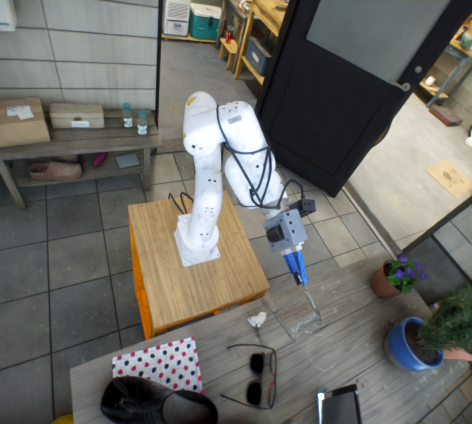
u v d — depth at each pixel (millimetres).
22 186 1568
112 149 1565
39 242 1555
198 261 896
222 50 3446
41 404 1146
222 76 3256
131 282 1553
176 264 879
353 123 2011
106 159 1844
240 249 975
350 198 2507
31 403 1139
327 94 1985
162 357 722
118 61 1577
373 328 935
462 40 3732
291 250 701
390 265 990
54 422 1015
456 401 1618
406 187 2858
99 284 1501
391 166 3030
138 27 1490
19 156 1371
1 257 1450
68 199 1762
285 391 749
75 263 1534
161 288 820
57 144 1468
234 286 885
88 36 1427
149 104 1859
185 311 798
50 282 1441
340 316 930
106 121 1673
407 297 1052
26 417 1108
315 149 2282
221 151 798
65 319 1359
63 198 1756
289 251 730
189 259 892
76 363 1264
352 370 830
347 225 2286
